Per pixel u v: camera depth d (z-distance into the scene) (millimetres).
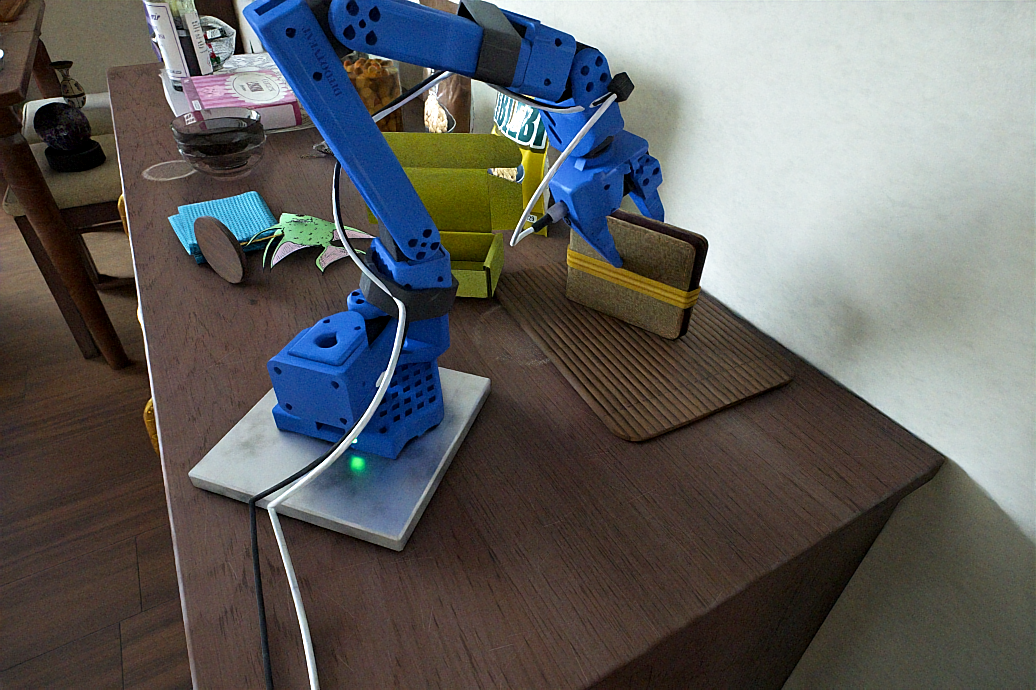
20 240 2274
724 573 332
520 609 314
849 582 514
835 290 442
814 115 416
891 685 507
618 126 375
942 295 377
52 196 1424
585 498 371
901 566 463
